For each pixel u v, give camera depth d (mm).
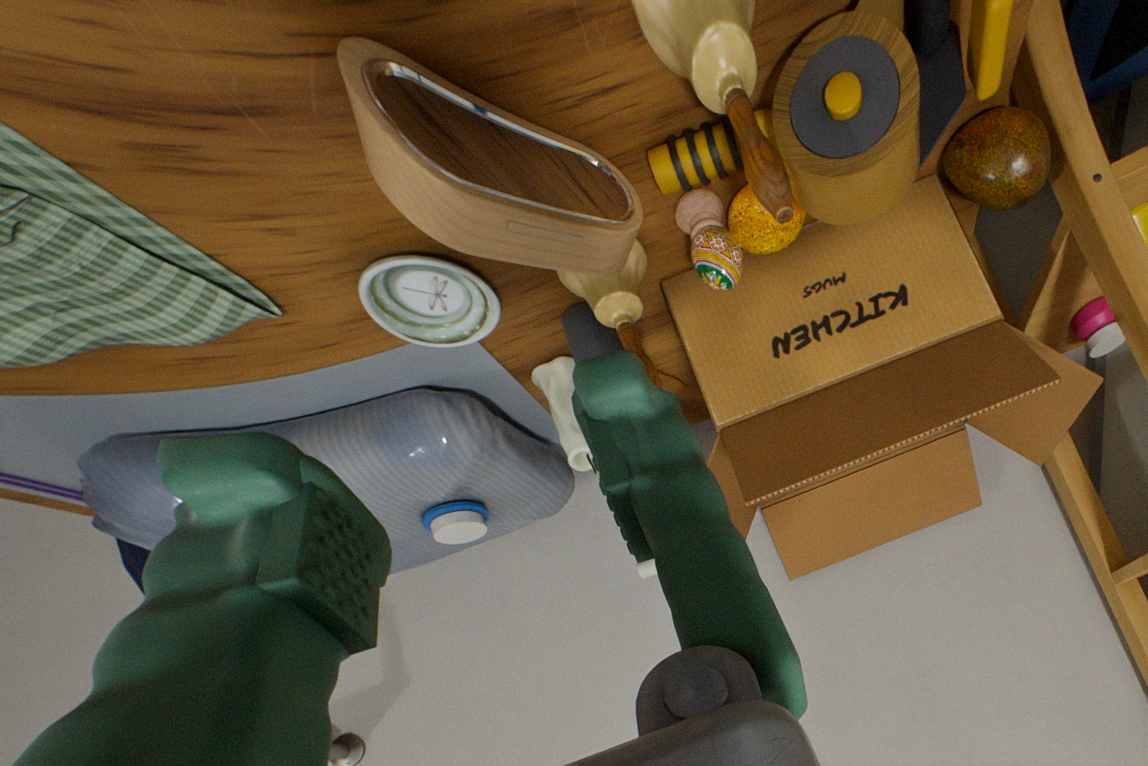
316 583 117
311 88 433
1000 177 578
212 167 461
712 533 116
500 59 434
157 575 117
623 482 124
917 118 447
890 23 446
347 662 914
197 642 107
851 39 449
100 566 941
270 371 587
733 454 585
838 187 454
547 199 447
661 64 459
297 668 113
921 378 587
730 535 115
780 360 616
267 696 104
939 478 860
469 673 906
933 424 545
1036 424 737
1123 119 958
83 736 97
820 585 906
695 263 554
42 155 461
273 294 528
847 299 620
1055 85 609
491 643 911
